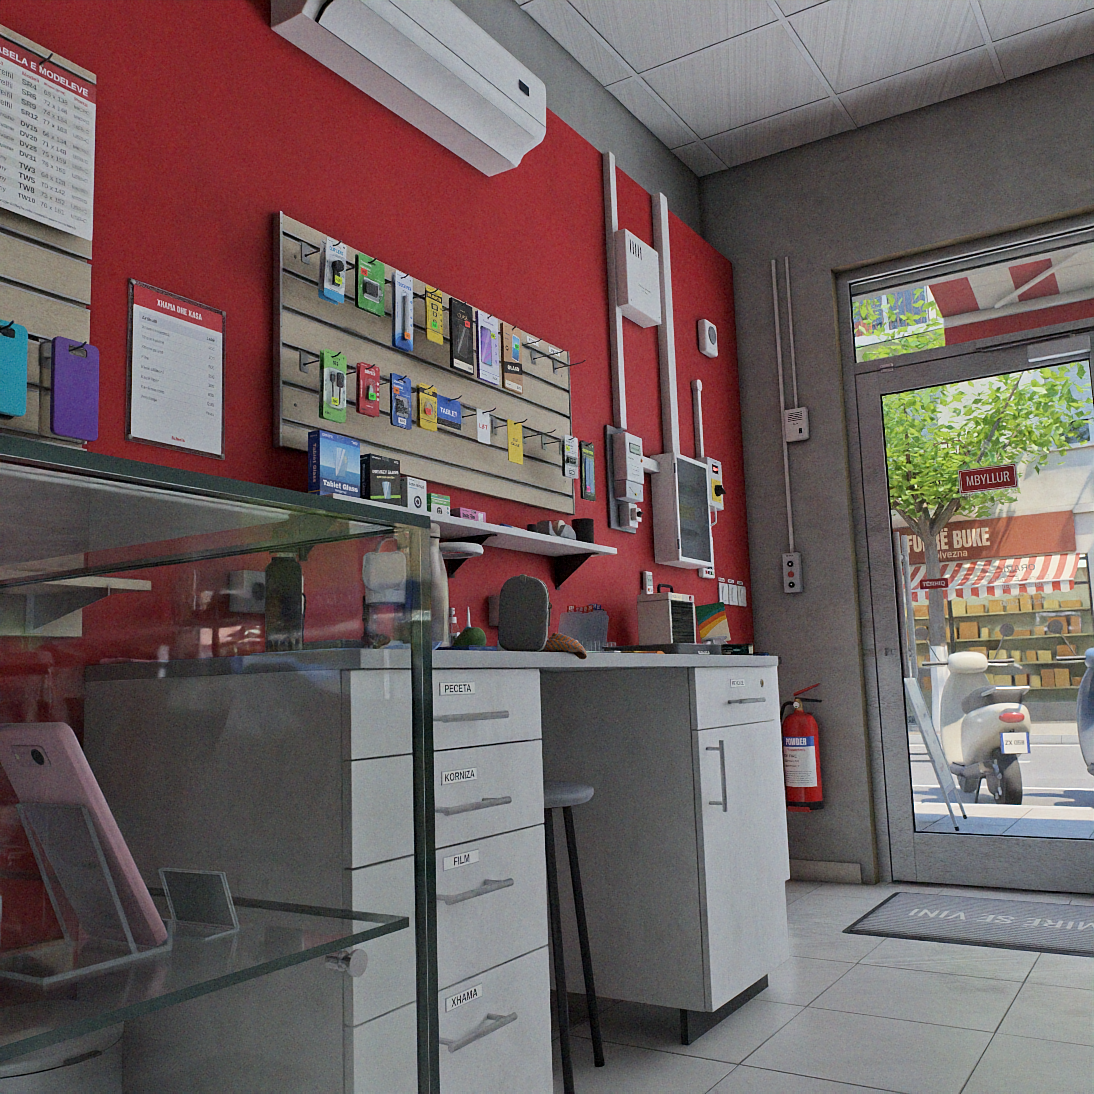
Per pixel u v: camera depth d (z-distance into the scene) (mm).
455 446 2764
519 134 2906
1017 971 2886
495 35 3448
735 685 2663
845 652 4295
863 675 4301
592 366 3502
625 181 3865
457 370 2806
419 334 2679
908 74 4093
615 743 2562
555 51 3793
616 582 3496
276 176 2324
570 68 3880
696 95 4190
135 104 2018
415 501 2450
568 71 3864
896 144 4380
